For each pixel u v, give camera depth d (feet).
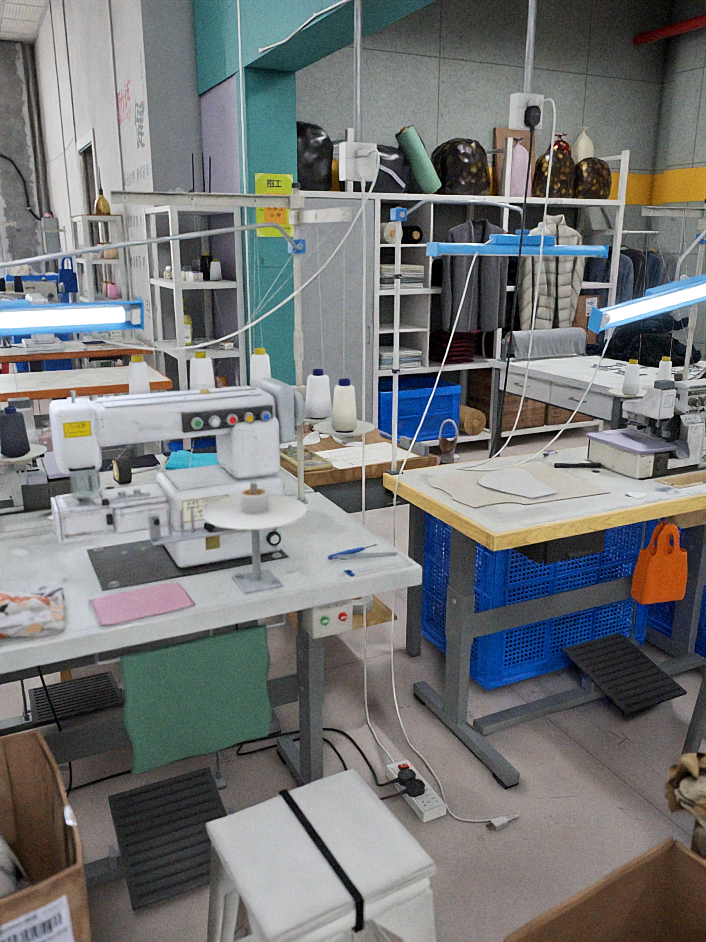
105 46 16.918
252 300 12.968
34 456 5.797
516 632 8.205
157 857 5.607
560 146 17.369
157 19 13.746
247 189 12.498
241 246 13.065
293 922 3.635
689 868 4.445
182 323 12.969
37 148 30.800
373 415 16.070
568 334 13.613
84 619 4.538
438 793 6.727
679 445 7.451
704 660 8.468
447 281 15.649
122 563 5.290
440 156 15.912
